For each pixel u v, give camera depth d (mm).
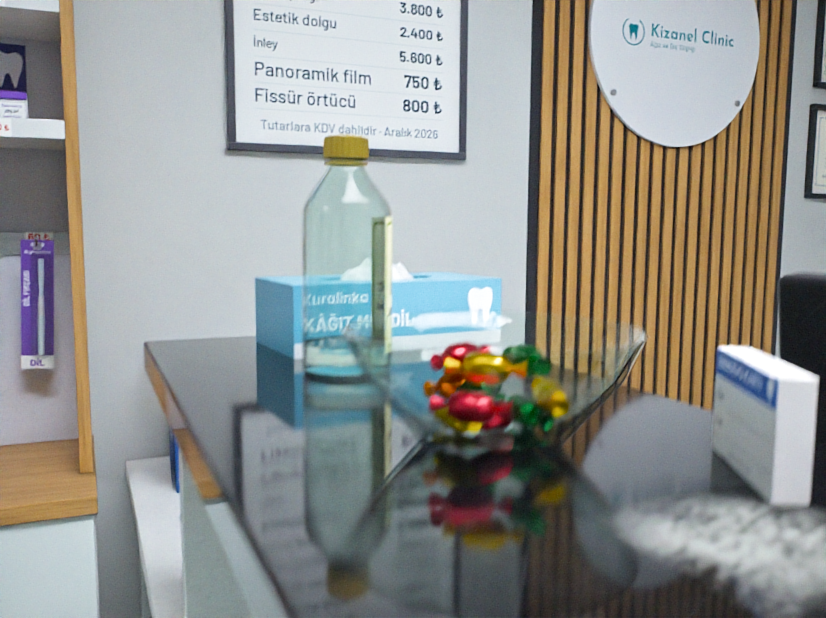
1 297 1387
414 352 718
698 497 339
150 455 1556
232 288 1585
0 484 1205
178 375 603
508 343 1861
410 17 1663
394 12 1648
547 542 290
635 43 1884
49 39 1360
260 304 761
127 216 1490
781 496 328
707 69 1980
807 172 2178
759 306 2158
